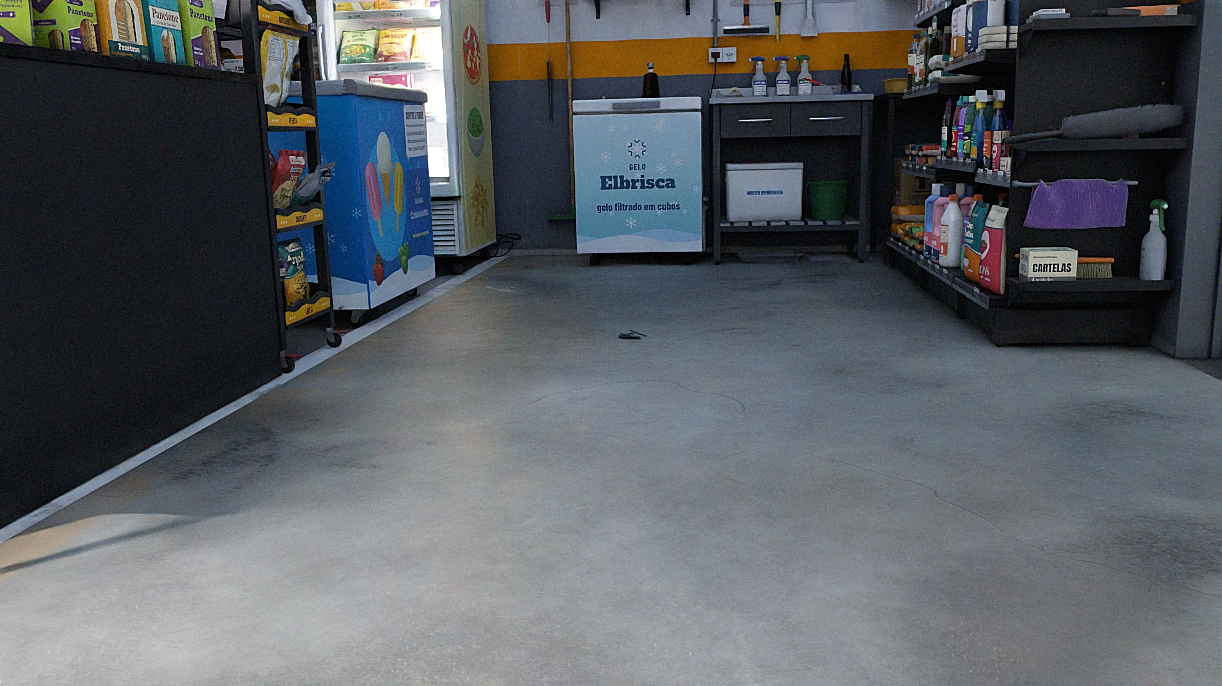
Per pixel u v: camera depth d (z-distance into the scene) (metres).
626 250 5.350
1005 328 3.115
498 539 1.717
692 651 1.325
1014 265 3.061
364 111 3.648
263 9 2.860
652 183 5.264
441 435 2.339
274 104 2.955
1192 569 1.525
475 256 5.967
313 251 3.685
